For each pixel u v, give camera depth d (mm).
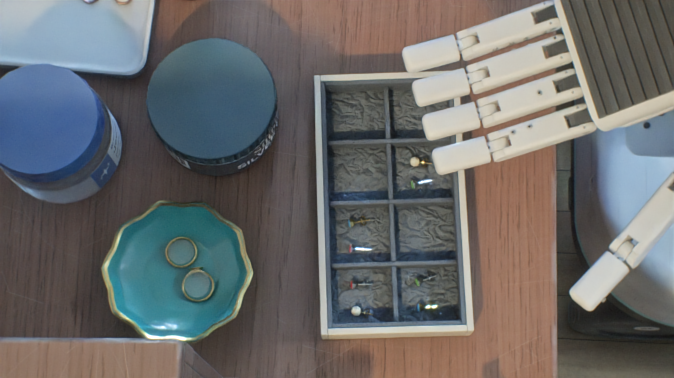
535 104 662
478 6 828
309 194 800
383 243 783
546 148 803
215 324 760
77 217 800
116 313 763
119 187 804
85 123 739
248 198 800
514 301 779
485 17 826
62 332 782
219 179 804
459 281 762
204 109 766
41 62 821
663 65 622
